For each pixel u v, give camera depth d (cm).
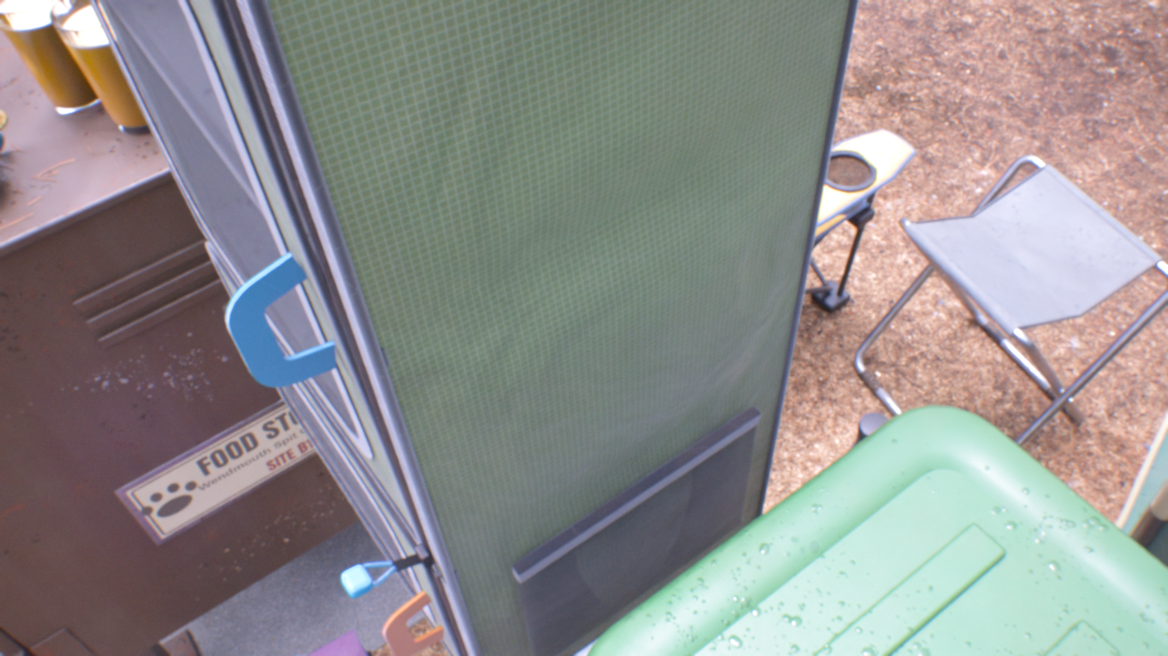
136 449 118.5
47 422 108.2
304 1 34.1
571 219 49.5
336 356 54.7
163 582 137.0
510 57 40.2
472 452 58.1
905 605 52.5
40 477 112.4
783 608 53.2
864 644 51.3
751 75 50.7
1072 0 272.6
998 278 158.2
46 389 105.4
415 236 44.0
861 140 176.1
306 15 34.5
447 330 49.9
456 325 50.1
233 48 36.3
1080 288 158.5
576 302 54.1
